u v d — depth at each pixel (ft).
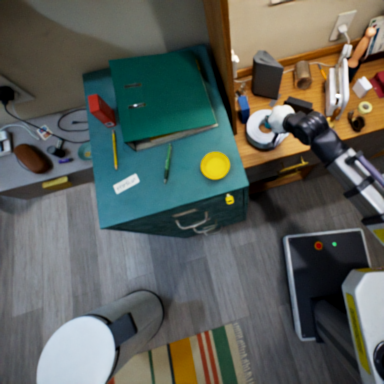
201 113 2.445
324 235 4.603
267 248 5.352
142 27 2.509
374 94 3.513
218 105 2.588
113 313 3.617
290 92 3.564
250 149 3.310
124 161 2.427
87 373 3.091
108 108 2.479
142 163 2.415
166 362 4.757
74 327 3.254
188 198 2.294
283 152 3.282
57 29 2.310
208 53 3.083
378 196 1.682
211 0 1.827
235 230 5.491
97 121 2.576
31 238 5.577
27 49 2.414
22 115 3.181
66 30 2.338
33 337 4.986
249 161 3.258
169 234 4.025
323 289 4.323
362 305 1.912
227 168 2.319
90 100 2.287
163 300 5.099
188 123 2.384
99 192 2.338
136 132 2.270
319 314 3.869
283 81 3.626
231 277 5.196
